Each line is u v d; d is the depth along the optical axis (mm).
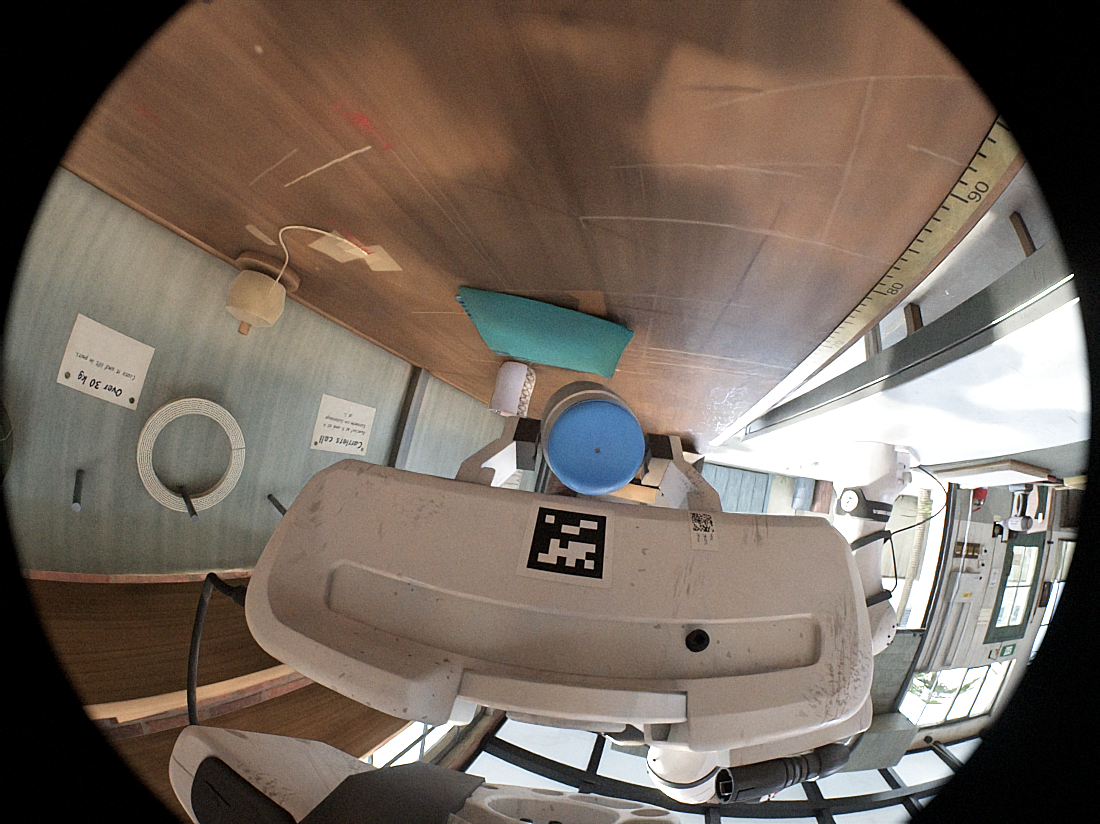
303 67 88
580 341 393
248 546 431
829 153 91
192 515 282
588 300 309
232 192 187
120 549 210
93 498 179
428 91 115
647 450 142
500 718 2116
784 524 93
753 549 87
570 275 273
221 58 62
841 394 352
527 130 137
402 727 495
